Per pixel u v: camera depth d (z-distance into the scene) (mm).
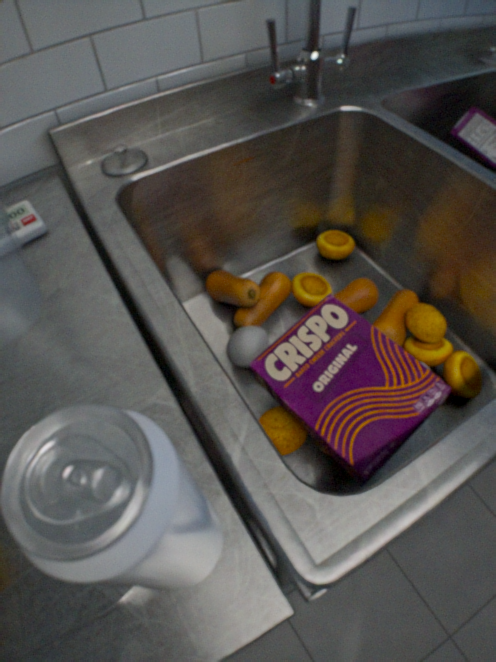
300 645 932
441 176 550
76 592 247
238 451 300
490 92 768
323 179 703
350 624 954
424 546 1051
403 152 590
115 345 361
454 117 767
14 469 132
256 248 735
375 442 451
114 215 471
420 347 608
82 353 357
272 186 653
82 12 415
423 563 1027
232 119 598
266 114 603
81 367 349
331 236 768
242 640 231
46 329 375
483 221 523
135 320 859
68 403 329
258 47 564
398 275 728
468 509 1100
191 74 545
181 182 560
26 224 440
